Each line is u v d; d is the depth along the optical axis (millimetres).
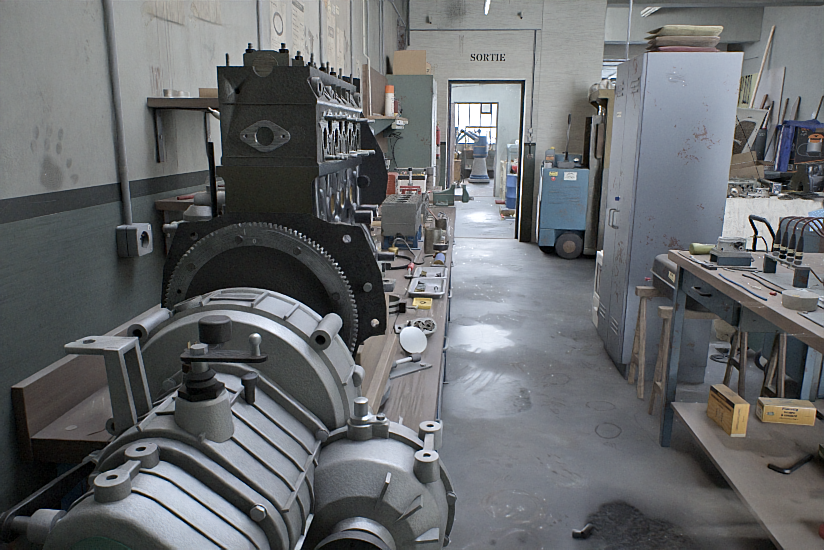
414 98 5784
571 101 7824
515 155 13842
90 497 545
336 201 1086
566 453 2801
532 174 8055
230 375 757
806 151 8462
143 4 1443
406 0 7690
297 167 928
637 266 3491
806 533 1891
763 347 3649
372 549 647
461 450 2819
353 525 683
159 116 1514
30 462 1099
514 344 4242
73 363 1175
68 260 1191
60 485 606
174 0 1591
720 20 11560
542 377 3672
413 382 1307
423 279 2140
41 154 1108
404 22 7514
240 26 2066
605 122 6858
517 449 2833
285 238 880
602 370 3789
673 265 3064
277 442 700
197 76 1745
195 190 1750
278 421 727
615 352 3676
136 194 1433
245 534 579
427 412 1167
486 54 7784
